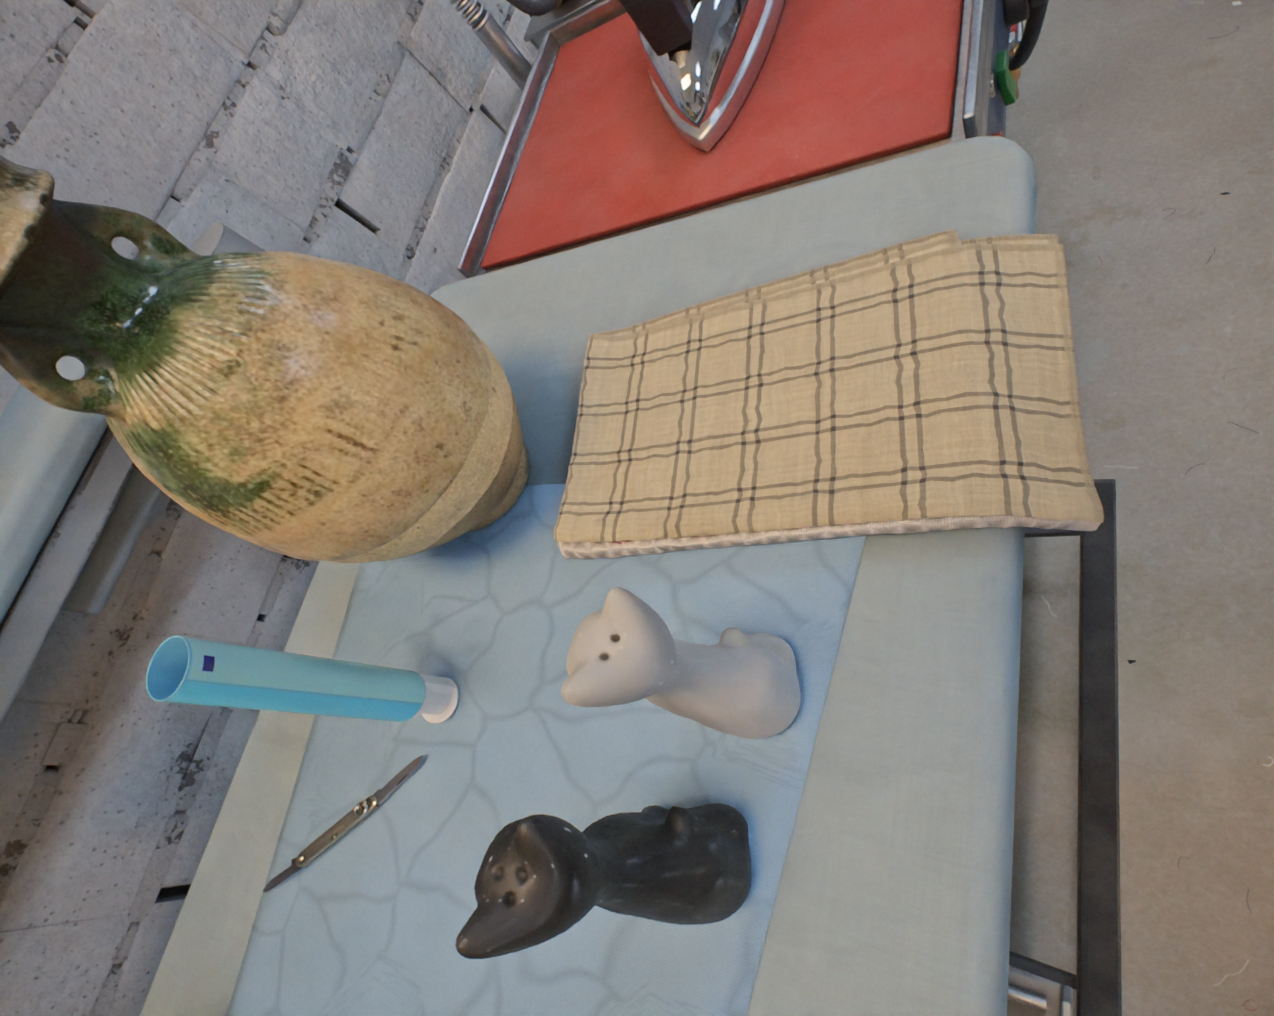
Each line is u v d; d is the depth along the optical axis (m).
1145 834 0.858
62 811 0.499
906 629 0.245
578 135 0.542
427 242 0.774
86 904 0.511
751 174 0.414
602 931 0.258
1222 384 1.014
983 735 0.220
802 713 0.251
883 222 0.325
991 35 0.385
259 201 0.618
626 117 0.516
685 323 0.346
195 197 0.572
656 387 0.339
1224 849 0.816
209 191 0.582
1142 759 0.889
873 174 0.340
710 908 0.214
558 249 0.502
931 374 0.263
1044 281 0.269
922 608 0.245
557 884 0.167
